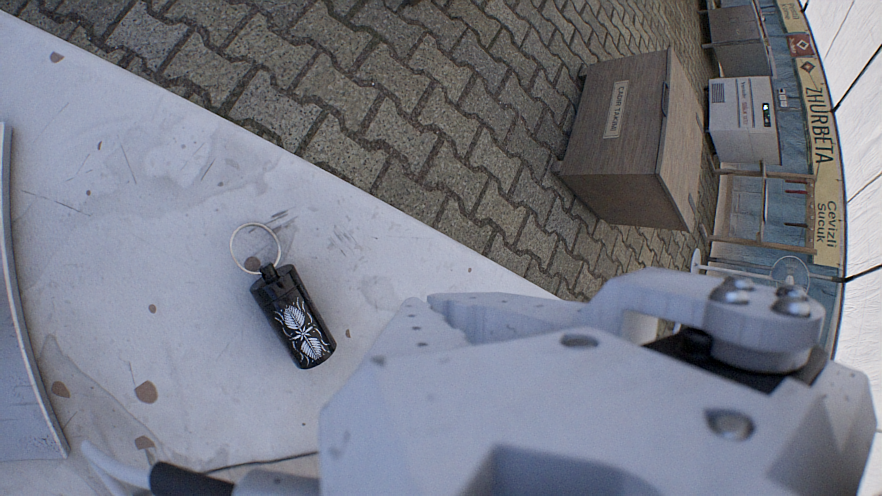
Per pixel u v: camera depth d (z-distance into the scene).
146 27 0.535
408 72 0.981
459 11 1.048
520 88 1.240
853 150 1.572
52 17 0.345
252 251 0.160
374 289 0.200
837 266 1.717
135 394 0.126
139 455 0.124
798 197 2.278
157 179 0.127
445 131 1.081
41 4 0.309
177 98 0.129
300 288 0.156
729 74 2.898
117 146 0.112
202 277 0.146
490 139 1.185
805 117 2.187
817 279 1.946
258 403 0.167
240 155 0.150
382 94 0.950
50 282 0.095
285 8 0.743
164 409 0.135
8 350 0.071
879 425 0.778
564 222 1.463
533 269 1.382
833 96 1.857
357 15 0.861
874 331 1.096
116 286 0.119
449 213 1.126
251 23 0.702
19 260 0.081
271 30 0.739
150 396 0.131
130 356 0.125
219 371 0.154
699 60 2.740
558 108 1.373
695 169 1.218
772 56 2.449
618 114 1.189
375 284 0.200
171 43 0.591
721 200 3.063
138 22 0.516
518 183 1.282
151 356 0.132
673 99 1.039
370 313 0.200
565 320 0.063
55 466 0.086
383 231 0.199
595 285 1.669
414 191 1.047
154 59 0.575
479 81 1.130
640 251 1.950
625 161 1.105
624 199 1.267
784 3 2.342
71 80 0.087
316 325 0.160
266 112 0.779
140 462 0.124
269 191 0.161
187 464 0.142
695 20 2.797
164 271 0.134
